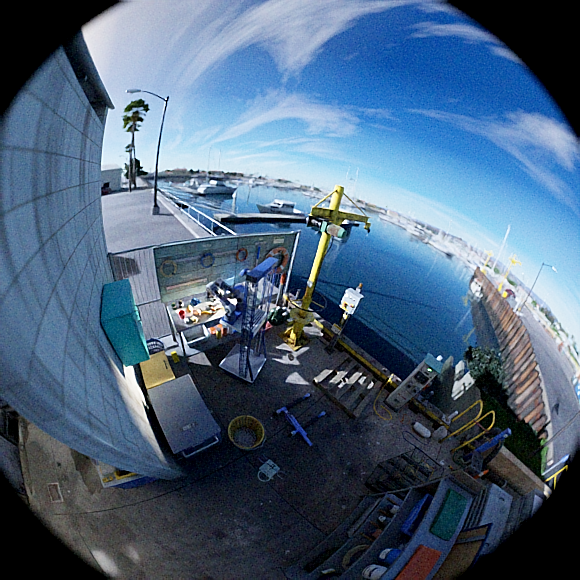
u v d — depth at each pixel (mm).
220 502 1257
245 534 936
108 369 927
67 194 524
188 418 1523
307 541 906
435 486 731
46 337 308
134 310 1475
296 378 3130
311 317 3629
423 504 619
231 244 2982
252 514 1199
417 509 617
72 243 675
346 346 3673
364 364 3417
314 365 3442
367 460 1948
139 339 1389
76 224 731
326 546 764
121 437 605
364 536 671
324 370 3210
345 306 3091
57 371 319
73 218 669
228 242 2923
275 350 3587
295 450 2059
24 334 182
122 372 1260
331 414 2618
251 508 1270
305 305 3428
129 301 1326
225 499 1308
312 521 1170
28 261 234
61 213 486
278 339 3848
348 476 1743
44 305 333
